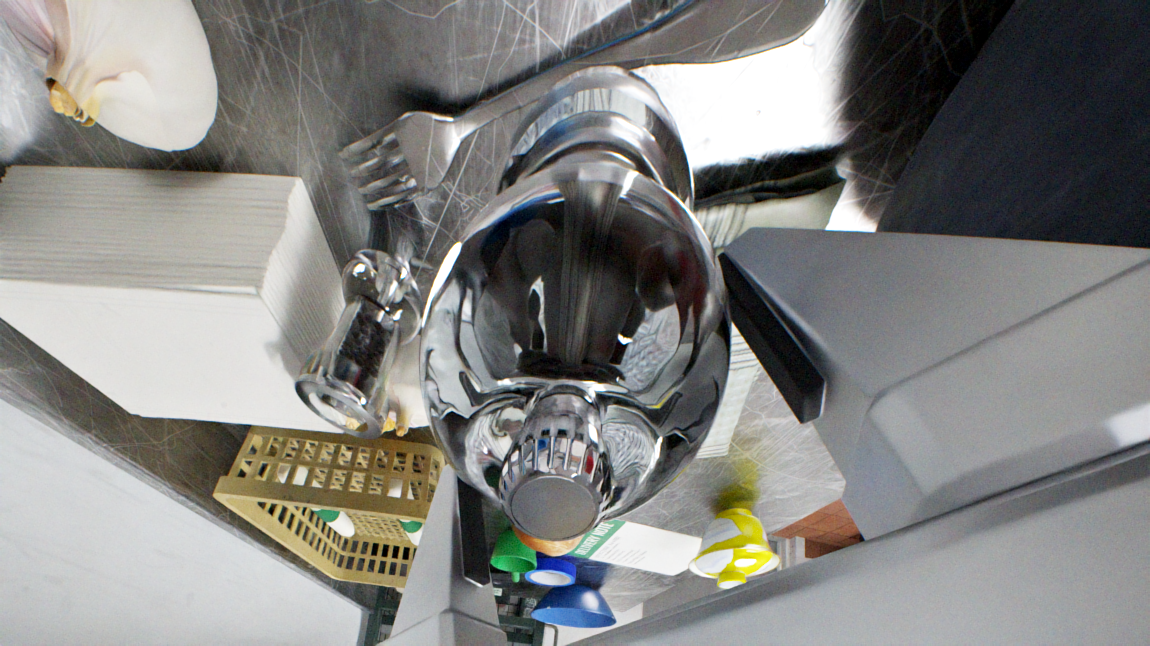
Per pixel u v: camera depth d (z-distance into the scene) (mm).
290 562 503
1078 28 59
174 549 350
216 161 147
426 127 127
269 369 181
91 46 90
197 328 158
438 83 120
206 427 321
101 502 273
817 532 1942
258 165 148
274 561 523
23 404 196
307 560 514
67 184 148
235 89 125
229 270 144
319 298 181
